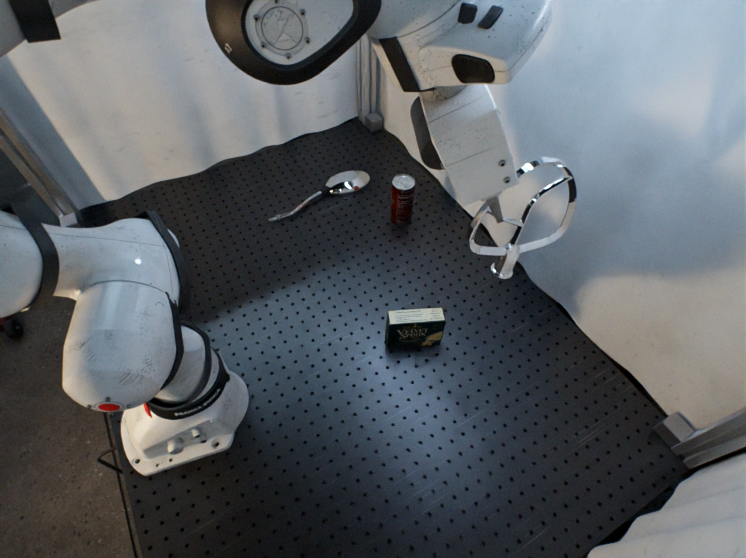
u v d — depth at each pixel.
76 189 1.066
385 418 0.797
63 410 1.588
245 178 1.176
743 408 0.644
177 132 1.081
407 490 0.727
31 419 1.569
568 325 0.913
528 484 0.733
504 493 0.725
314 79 1.169
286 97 1.176
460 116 0.345
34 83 0.867
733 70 0.506
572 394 0.825
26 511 1.396
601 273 0.804
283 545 0.680
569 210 0.549
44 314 1.826
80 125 0.965
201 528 0.693
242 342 0.887
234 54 0.293
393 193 1.002
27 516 1.388
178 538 0.685
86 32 0.856
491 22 0.297
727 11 0.486
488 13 0.300
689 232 0.625
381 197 1.135
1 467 1.473
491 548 0.679
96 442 1.522
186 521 0.699
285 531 0.691
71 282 0.501
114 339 0.458
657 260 0.688
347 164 1.211
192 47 0.972
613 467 0.749
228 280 0.978
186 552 0.674
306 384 0.835
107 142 1.025
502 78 0.298
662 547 0.494
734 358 0.647
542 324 0.914
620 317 0.802
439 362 0.862
